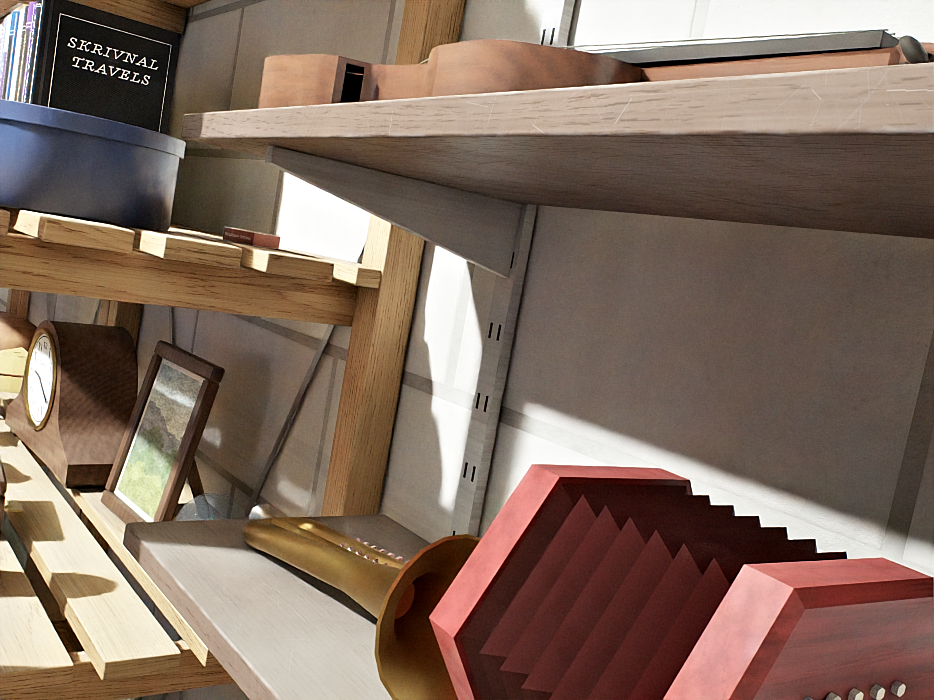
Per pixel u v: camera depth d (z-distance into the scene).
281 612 0.639
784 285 0.594
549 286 0.774
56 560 1.009
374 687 0.555
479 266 0.787
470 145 0.450
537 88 0.480
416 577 0.551
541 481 0.470
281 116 0.582
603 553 0.433
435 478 0.882
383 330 0.913
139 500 1.150
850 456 0.548
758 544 0.419
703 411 0.637
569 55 0.477
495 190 0.694
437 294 0.905
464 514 0.817
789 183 0.388
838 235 0.566
